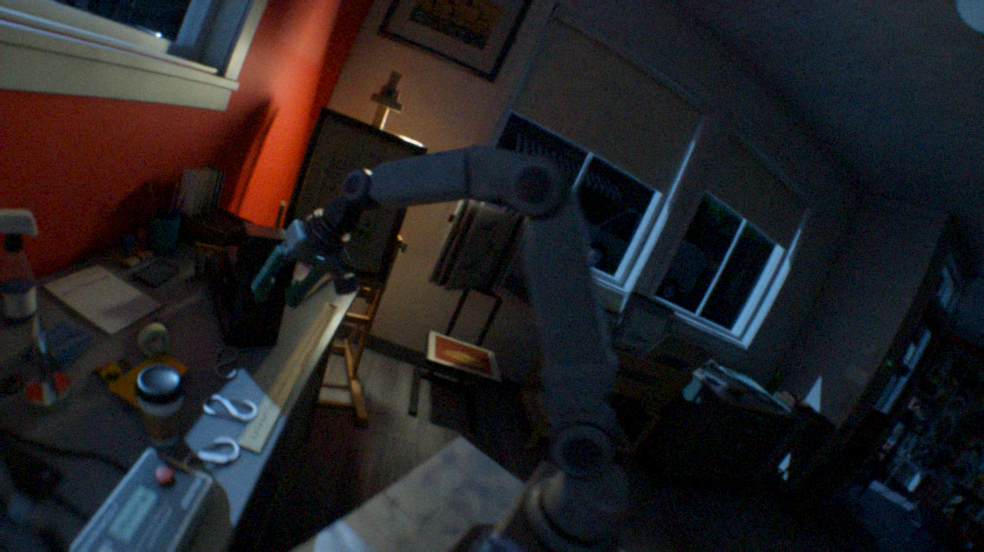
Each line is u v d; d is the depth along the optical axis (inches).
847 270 94.64
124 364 15.52
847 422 79.88
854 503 100.03
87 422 11.25
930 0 26.29
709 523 69.50
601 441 14.30
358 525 19.23
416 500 23.25
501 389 93.41
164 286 23.80
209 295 26.40
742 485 91.13
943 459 111.78
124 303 19.19
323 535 17.40
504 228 72.70
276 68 41.69
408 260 79.98
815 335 99.88
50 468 8.16
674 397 77.27
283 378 22.87
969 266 73.42
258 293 18.41
